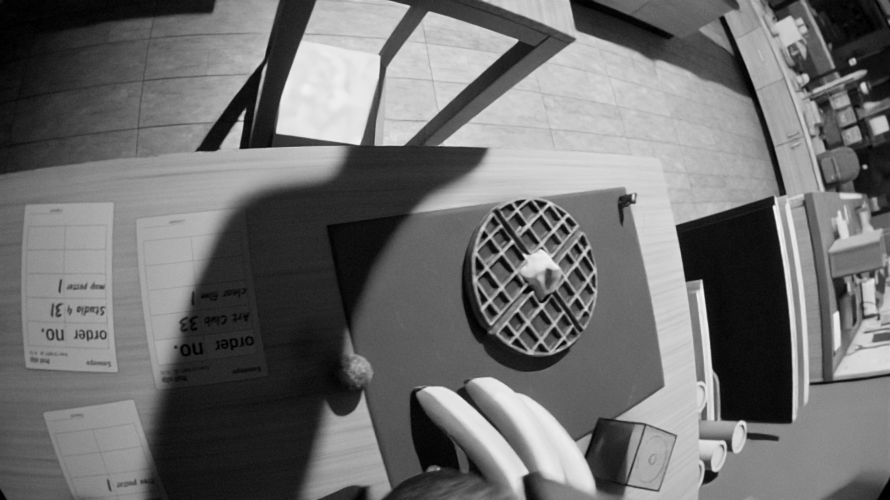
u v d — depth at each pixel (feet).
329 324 1.304
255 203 1.270
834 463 2.058
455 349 1.469
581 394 1.671
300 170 1.352
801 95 9.343
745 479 2.576
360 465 1.249
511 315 1.525
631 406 1.789
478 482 0.253
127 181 1.091
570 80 6.419
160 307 1.081
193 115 3.919
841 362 3.722
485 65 5.699
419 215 1.505
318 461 1.197
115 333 1.002
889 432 1.889
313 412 1.226
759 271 3.238
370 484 1.248
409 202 1.499
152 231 1.107
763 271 3.197
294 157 1.350
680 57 8.502
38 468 0.758
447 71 5.396
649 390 1.859
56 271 0.935
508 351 1.557
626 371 1.807
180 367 1.075
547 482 0.262
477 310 1.486
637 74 7.382
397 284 1.424
